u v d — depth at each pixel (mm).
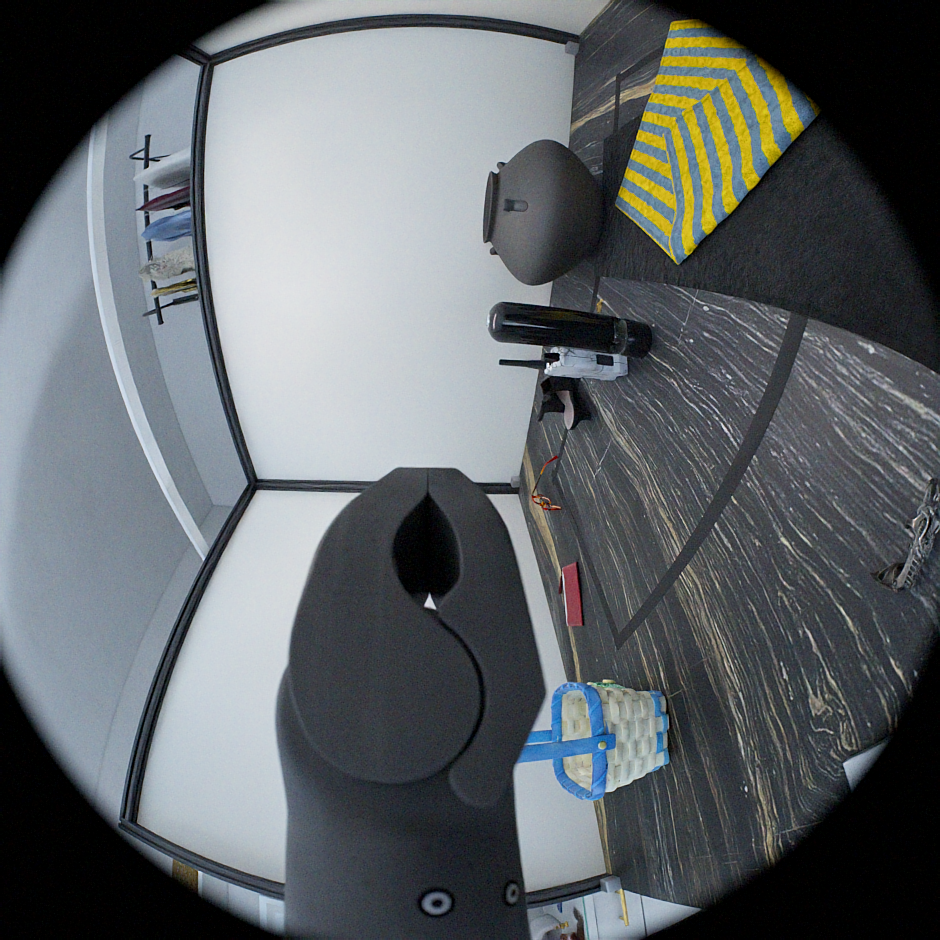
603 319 395
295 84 398
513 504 1114
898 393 95
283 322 781
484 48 388
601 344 405
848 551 138
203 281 647
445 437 1037
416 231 685
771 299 198
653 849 222
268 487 1070
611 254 473
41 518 621
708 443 309
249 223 607
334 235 667
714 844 145
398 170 588
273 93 400
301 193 589
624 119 333
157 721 408
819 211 117
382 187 610
